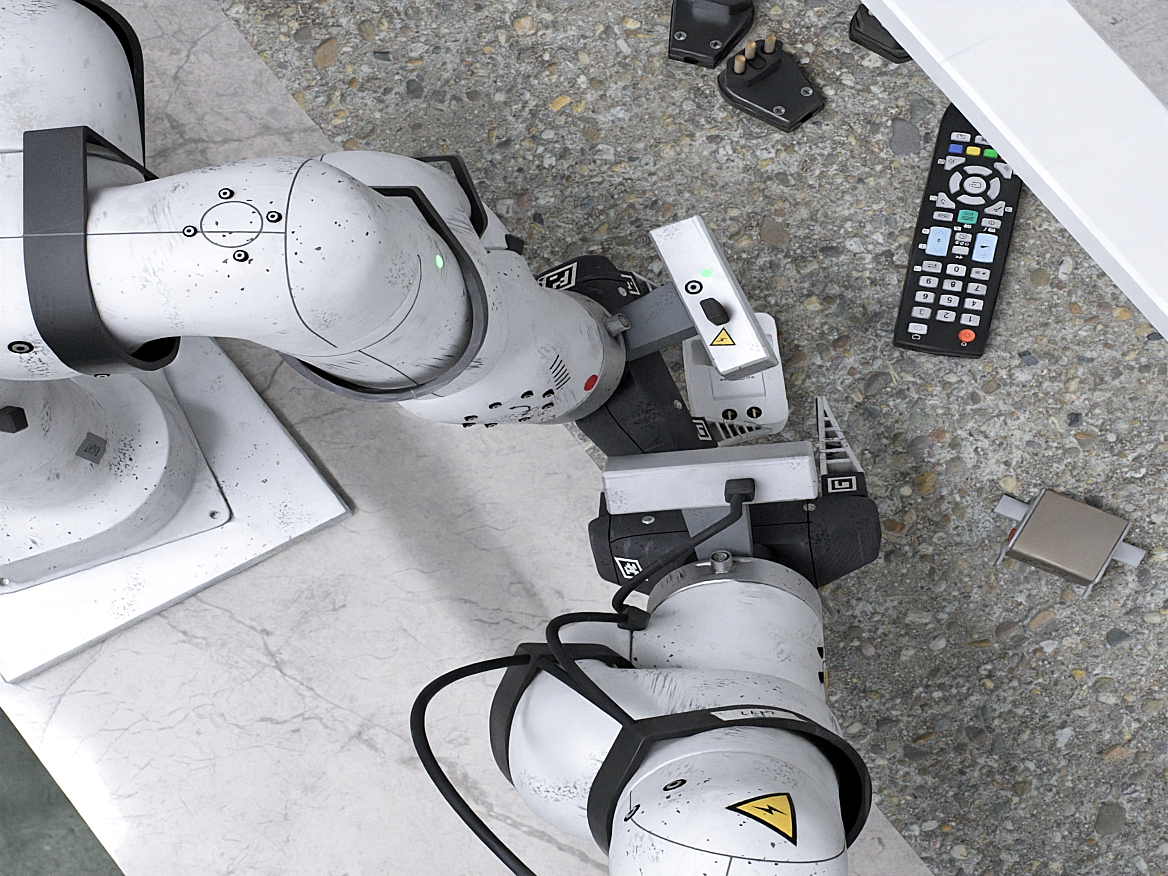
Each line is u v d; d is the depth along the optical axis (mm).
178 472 1172
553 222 1268
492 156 1278
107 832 1186
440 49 1294
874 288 1259
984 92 527
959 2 533
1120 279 526
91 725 1200
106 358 780
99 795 1191
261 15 1299
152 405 1151
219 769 1194
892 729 1199
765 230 1268
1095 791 1191
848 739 1198
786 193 1273
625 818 768
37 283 763
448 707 1202
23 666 1193
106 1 1302
